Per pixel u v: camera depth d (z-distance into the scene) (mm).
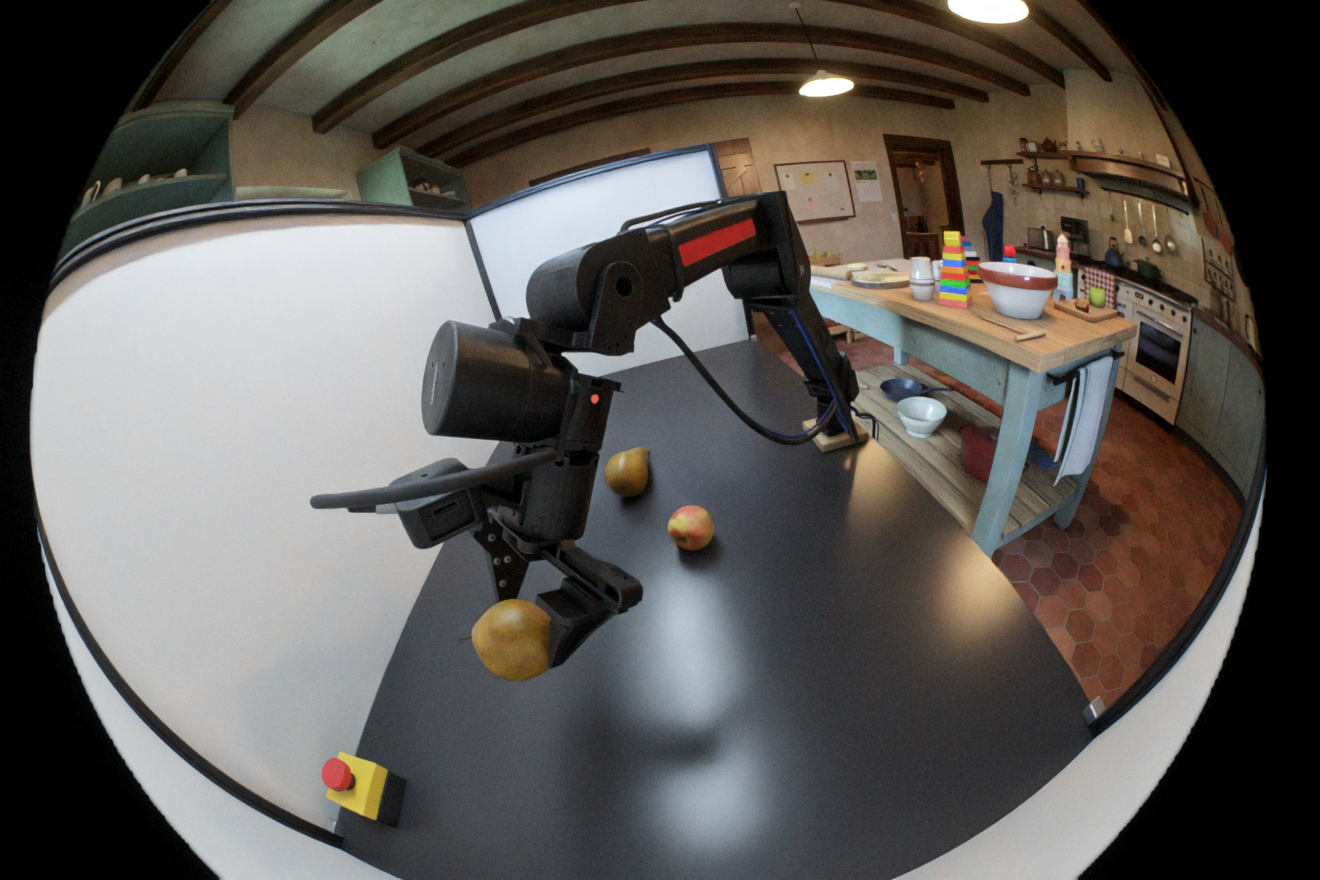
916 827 138
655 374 1174
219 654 167
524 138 2386
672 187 1031
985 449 1083
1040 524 1042
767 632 368
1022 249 1904
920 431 1430
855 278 1418
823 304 1732
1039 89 999
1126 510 784
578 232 1083
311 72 604
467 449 845
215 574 201
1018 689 192
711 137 2666
